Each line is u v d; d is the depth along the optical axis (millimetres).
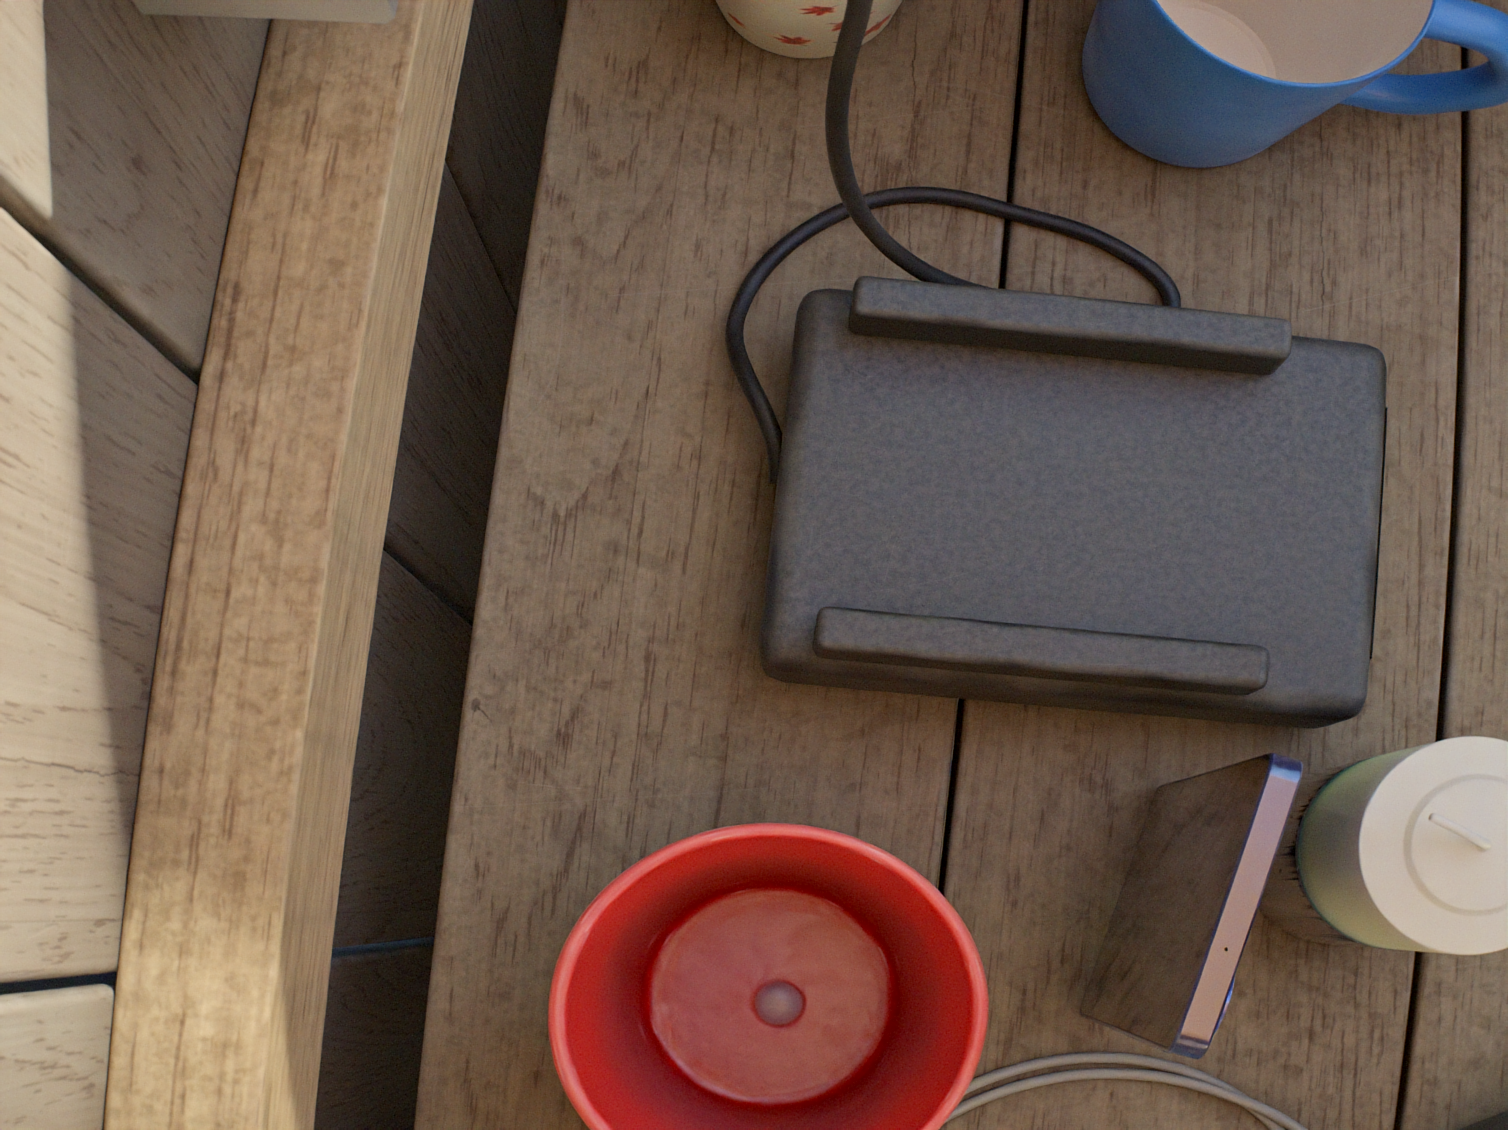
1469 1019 652
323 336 482
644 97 701
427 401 765
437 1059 651
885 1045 640
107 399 419
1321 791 586
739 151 698
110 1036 458
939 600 623
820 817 663
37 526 387
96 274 407
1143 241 693
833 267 691
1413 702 668
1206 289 690
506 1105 649
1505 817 515
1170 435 631
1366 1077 649
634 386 685
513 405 684
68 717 416
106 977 485
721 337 688
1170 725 668
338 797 510
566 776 665
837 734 667
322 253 485
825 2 633
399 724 779
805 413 633
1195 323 611
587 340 687
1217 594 624
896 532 627
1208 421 632
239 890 462
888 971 647
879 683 634
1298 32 678
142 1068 455
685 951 649
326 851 501
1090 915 658
